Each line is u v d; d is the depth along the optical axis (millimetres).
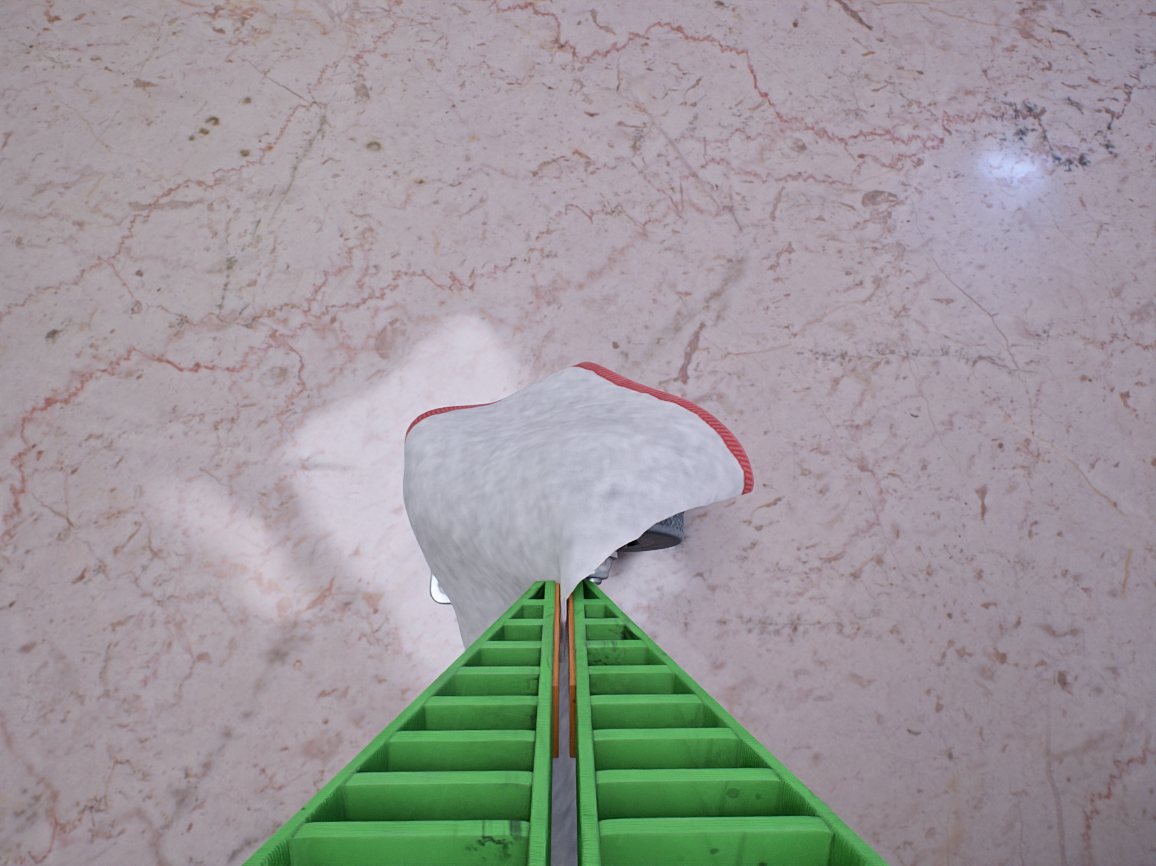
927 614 246
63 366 240
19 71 268
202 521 230
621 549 211
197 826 207
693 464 179
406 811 95
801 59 307
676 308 268
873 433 262
